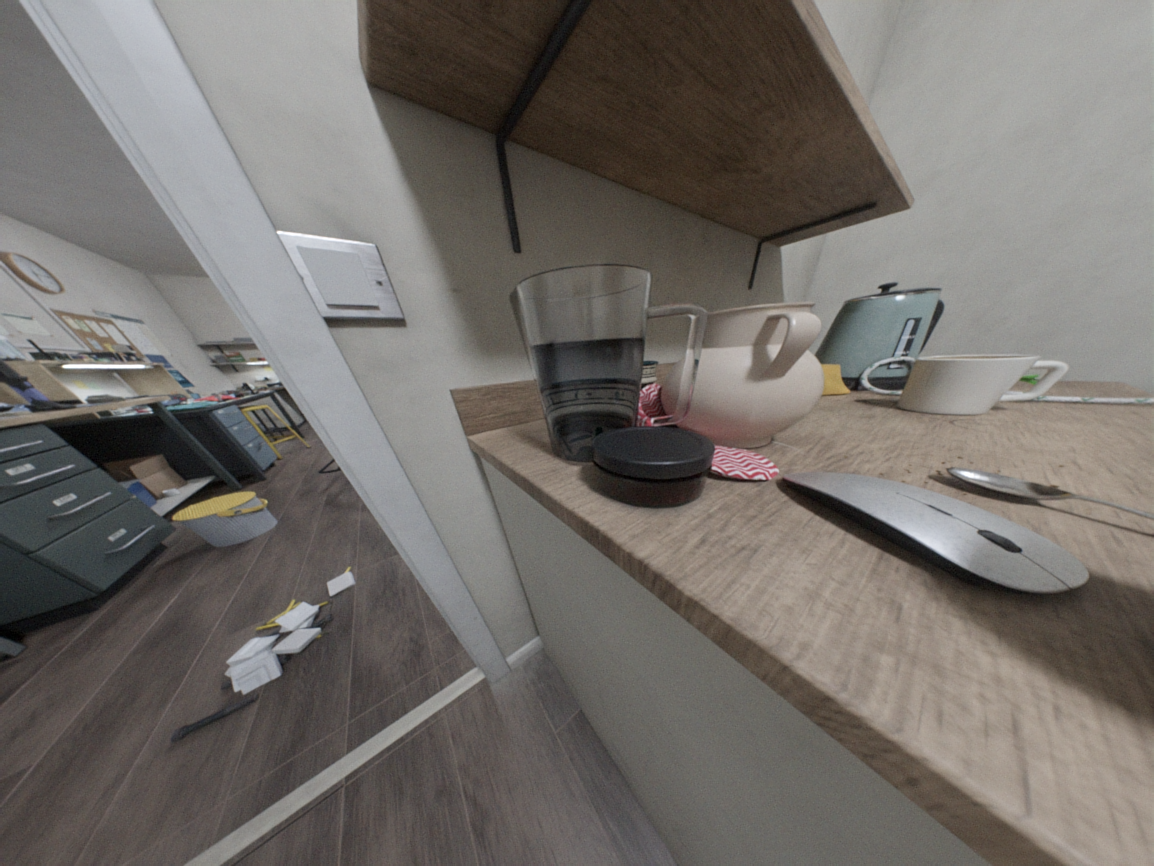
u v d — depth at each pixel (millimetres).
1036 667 83
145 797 521
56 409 1089
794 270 780
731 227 547
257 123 202
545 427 398
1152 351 536
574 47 206
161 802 514
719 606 110
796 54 222
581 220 369
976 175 604
